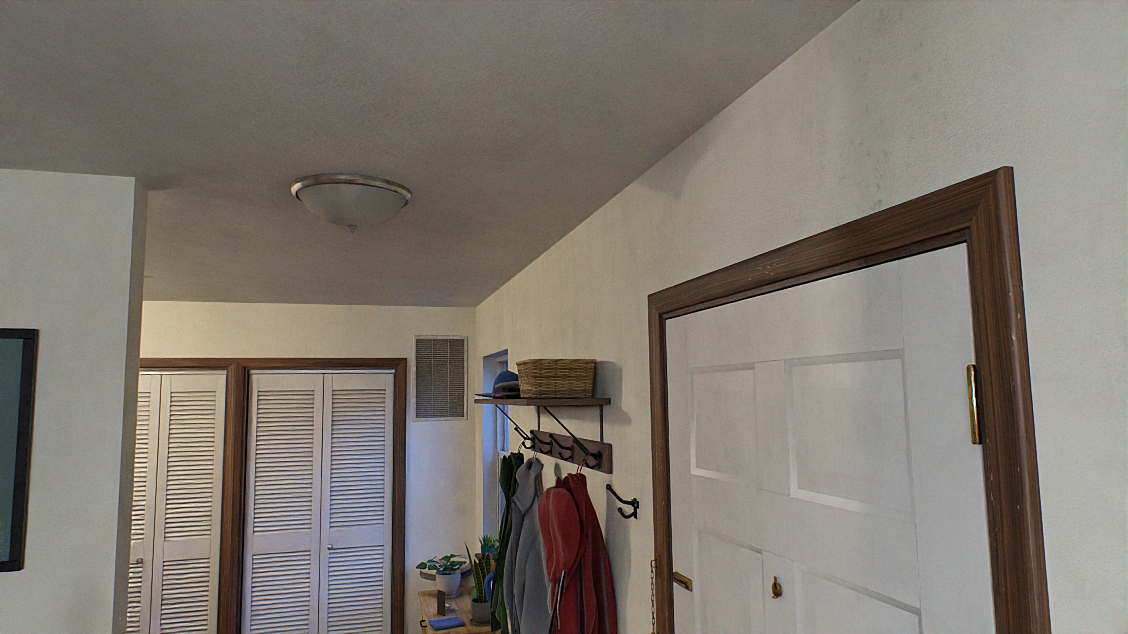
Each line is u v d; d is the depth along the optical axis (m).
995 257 0.816
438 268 3.249
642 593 1.858
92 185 1.832
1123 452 0.691
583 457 2.310
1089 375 0.725
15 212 1.776
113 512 1.769
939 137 0.919
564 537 1.996
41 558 1.716
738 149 1.415
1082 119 0.736
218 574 4.131
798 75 1.222
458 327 4.655
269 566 4.228
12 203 1.776
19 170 1.788
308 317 4.393
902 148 0.982
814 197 1.173
